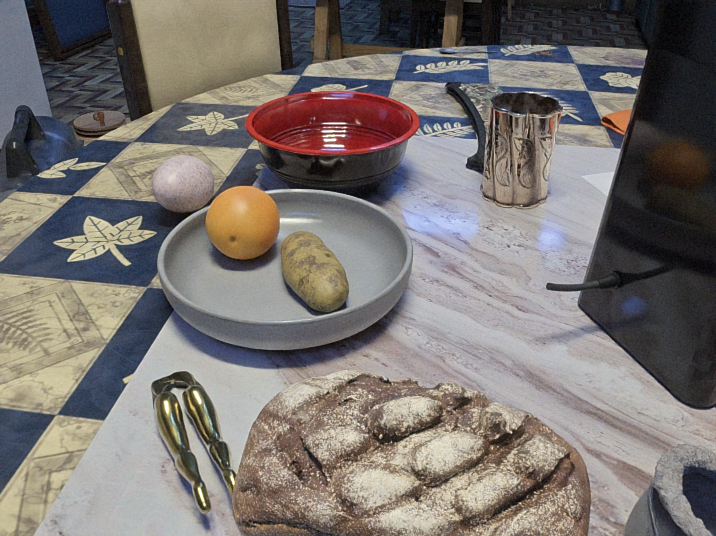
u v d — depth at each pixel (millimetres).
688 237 430
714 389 442
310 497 291
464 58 1186
